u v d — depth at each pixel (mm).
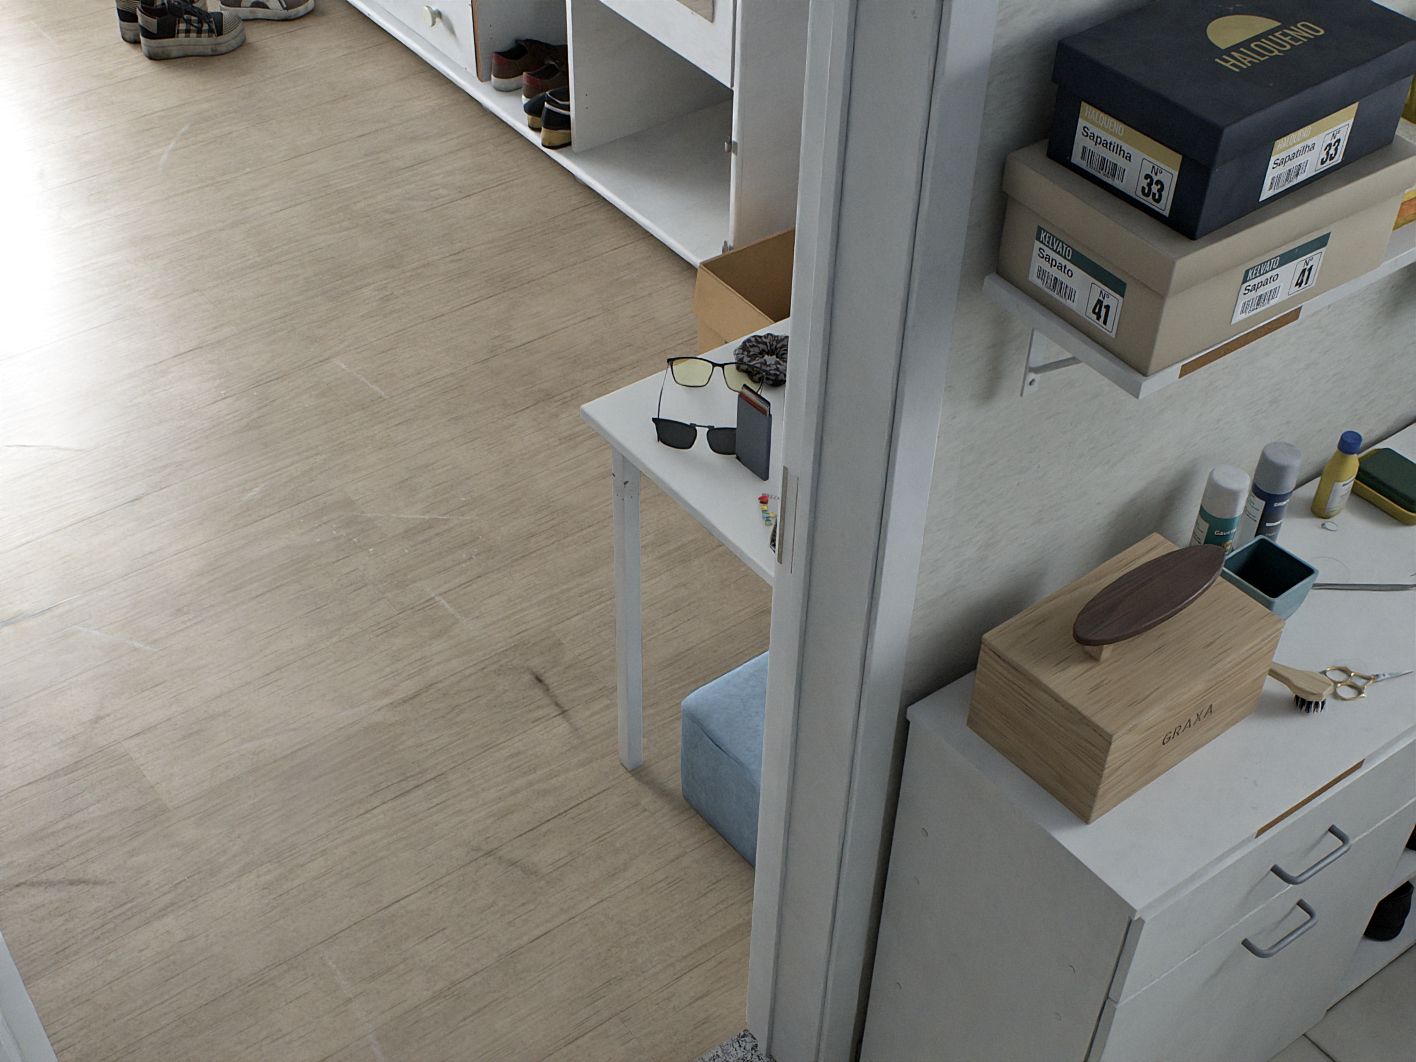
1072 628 1969
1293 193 1558
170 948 2797
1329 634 2183
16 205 4181
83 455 3586
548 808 3011
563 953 2815
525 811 3005
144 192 4235
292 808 2994
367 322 3917
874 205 1621
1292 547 2288
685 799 3022
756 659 2939
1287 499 2178
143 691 3161
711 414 2531
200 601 3317
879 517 1844
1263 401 2205
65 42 4704
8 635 3243
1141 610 1918
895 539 1866
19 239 4088
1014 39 1530
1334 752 2052
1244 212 1526
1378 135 1596
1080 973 2049
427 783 3040
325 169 4328
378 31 4797
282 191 4257
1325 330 2192
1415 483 2324
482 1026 2720
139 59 4656
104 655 3217
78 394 3716
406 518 3490
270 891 2877
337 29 4798
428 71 4662
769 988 2571
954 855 2157
